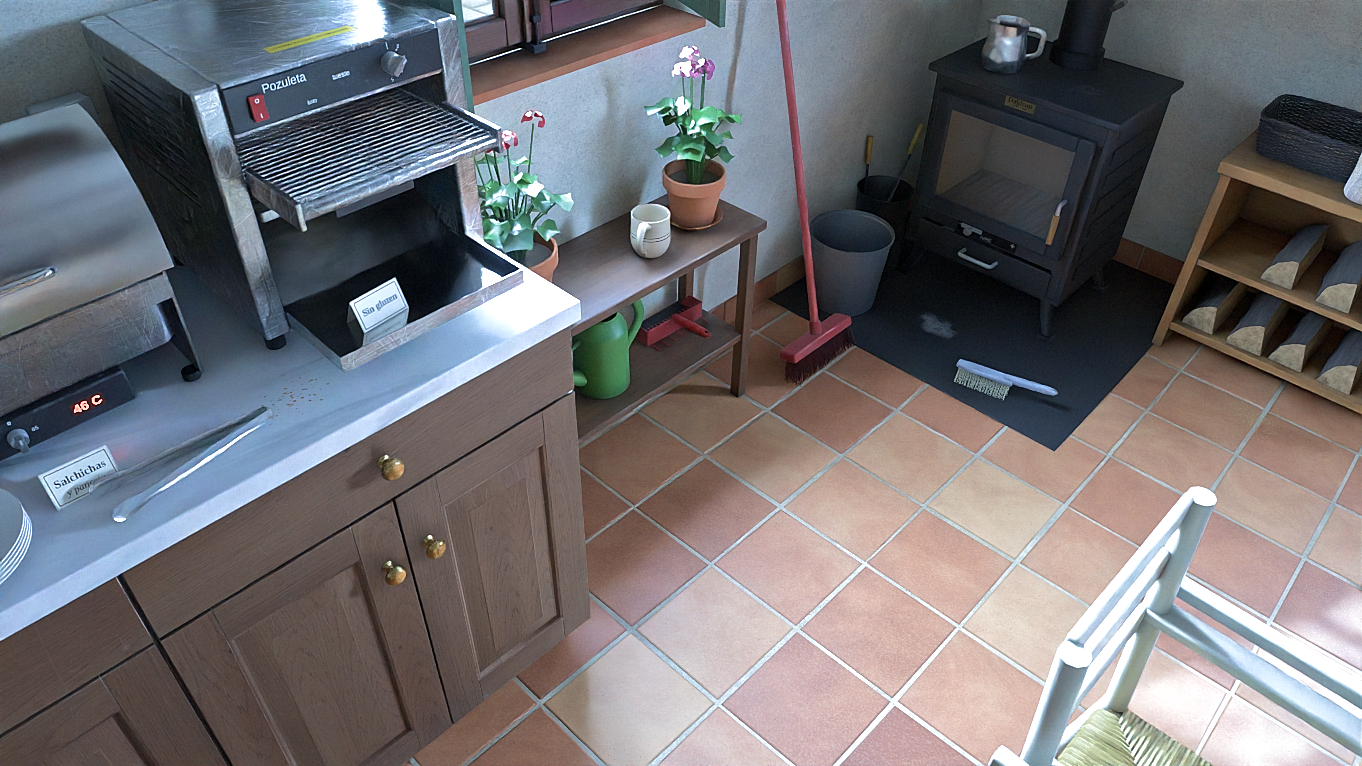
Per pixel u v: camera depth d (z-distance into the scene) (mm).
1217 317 2725
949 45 3115
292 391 1233
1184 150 2892
